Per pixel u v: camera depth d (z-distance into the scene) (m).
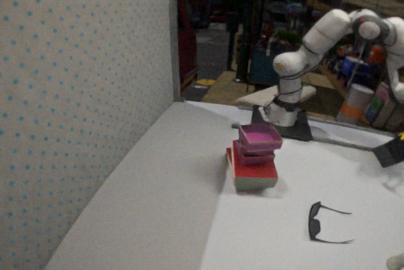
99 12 0.425
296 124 0.981
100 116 0.589
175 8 0.771
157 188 0.673
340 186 0.700
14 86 0.291
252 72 2.887
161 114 1.049
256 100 1.860
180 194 0.658
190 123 0.991
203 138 0.898
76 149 0.518
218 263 0.484
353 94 2.186
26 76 0.309
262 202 0.642
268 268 0.473
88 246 0.492
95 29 0.441
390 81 0.640
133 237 0.529
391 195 0.662
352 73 3.608
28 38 0.277
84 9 0.373
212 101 2.818
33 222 0.393
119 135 0.720
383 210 0.608
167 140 0.879
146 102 0.859
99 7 0.415
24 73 0.302
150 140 0.876
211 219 0.589
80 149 0.534
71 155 0.502
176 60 0.977
